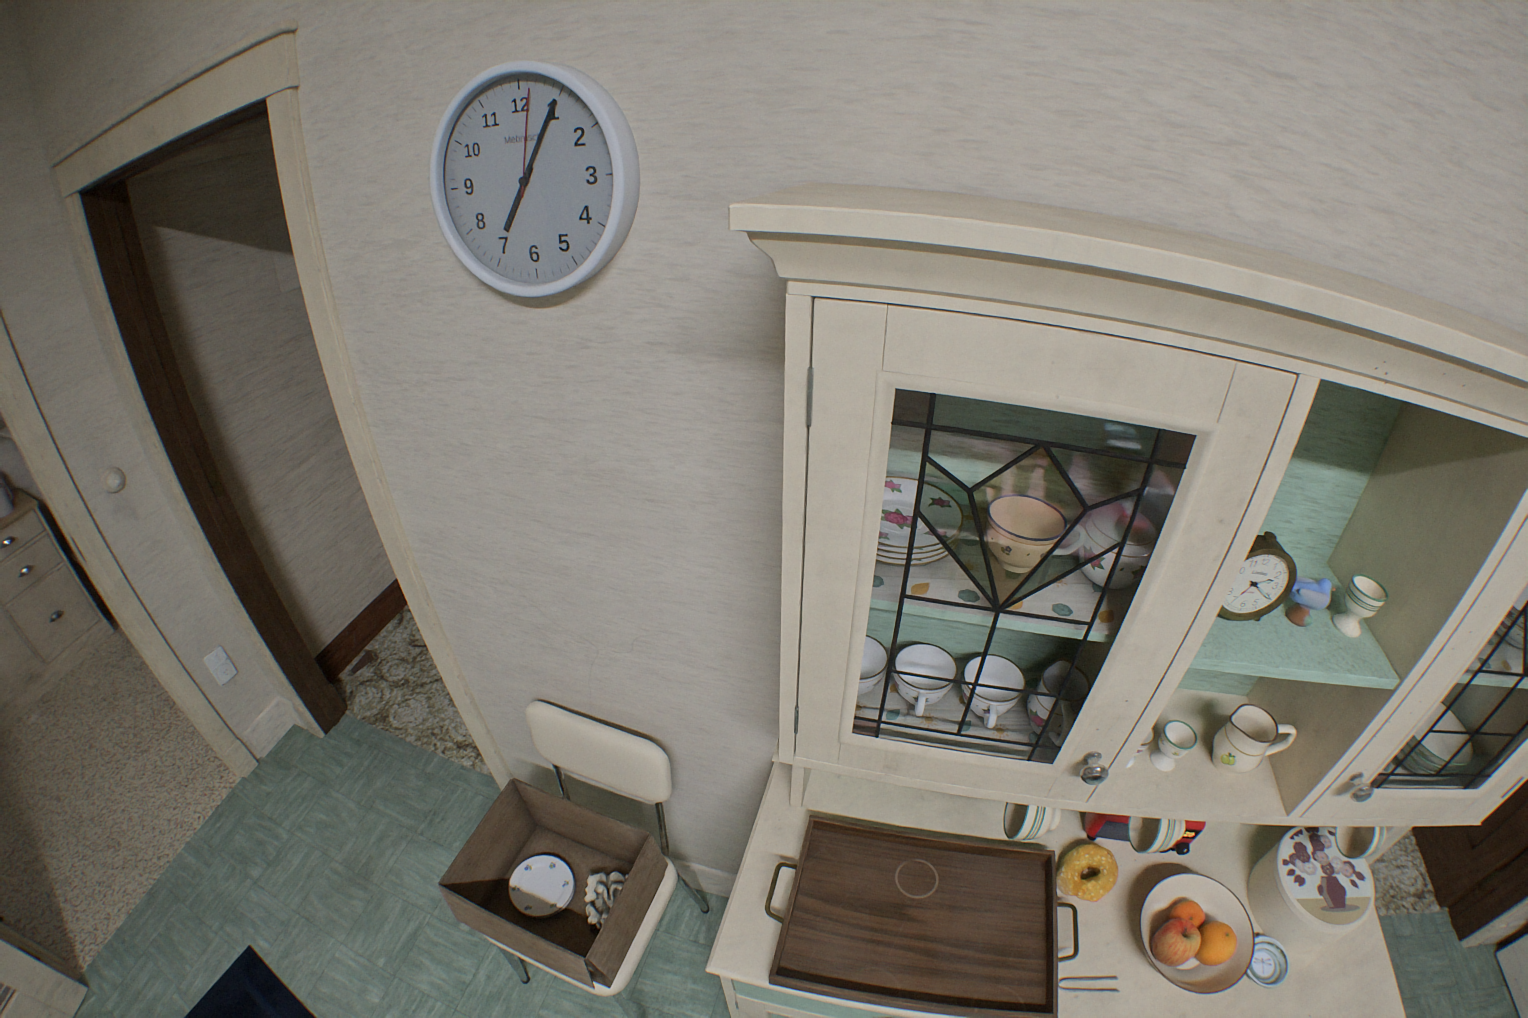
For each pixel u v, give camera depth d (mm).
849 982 791
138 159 802
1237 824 965
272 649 1771
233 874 1468
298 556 2066
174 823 1556
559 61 607
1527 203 379
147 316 1176
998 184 585
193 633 1603
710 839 1506
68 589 2032
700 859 1598
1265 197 504
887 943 843
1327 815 607
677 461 879
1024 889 908
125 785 1620
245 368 1710
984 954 817
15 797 1395
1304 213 497
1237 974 680
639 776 1217
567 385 854
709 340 766
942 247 384
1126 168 538
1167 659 540
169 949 1182
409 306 846
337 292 864
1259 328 359
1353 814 596
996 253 376
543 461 942
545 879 1246
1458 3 311
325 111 689
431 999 1299
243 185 1512
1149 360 405
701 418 831
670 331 772
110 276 1037
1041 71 509
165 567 1486
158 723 1907
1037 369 433
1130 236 382
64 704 1852
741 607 1002
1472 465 413
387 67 640
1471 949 1128
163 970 1120
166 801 1620
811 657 651
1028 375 437
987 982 778
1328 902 704
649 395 831
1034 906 880
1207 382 399
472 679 1376
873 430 491
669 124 628
